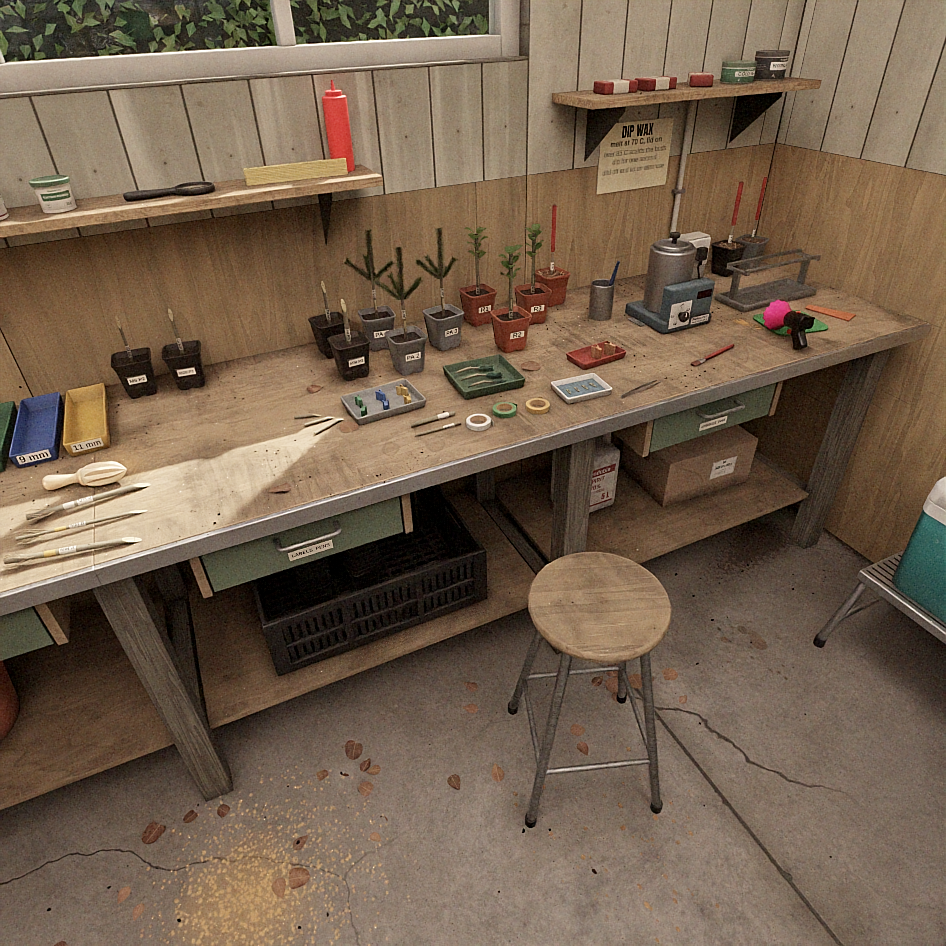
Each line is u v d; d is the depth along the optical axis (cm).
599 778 165.6
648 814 157.9
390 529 138.0
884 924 137.2
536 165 183.2
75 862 152.2
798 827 154.2
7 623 111.4
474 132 170.8
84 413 151.9
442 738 176.0
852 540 230.7
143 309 158.8
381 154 163.9
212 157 148.2
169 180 147.0
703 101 195.3
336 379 162.9
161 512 121.3
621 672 170.0
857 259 200.3
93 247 147.4
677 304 175.1
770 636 200.7
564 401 150.7
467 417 146.1
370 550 178.7
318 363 170.6
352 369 160.1
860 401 196.6
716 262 214.5
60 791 166.4
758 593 215.4
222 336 170.6
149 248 152.5
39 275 145.7
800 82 182.6
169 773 169.8
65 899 145.7
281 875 148.9
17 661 173.5
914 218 181.5
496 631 205.6
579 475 159.1
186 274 158.9
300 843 154.3
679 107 192.8
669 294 173.3
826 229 207.0
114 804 163.4
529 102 173.0
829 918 138.5
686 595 215.6
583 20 167.6
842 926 137.2
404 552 202.0
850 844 150.6
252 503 122.8
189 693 144.0
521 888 145.4
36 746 152.9
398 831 156.3
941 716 176.6
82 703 162.3
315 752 173.7
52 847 155.1
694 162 205.3
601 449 208.0
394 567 199.0
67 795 165.5
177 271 157.7
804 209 212.1
